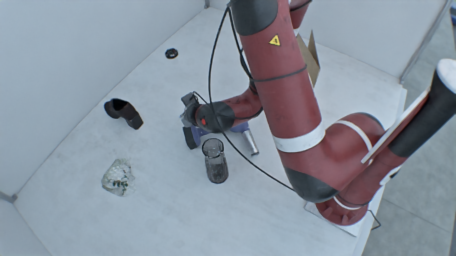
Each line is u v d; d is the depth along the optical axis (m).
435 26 0.826
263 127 1.011
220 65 1.208
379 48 1.089
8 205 0.805
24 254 0.603
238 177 0.903
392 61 1.094
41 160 0.948
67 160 0.962
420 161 1.693
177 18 1.330
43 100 0.851
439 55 2.345
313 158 0.464
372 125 0.542
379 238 1.431
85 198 0.873
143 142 0.995
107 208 0.853
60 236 0.795
